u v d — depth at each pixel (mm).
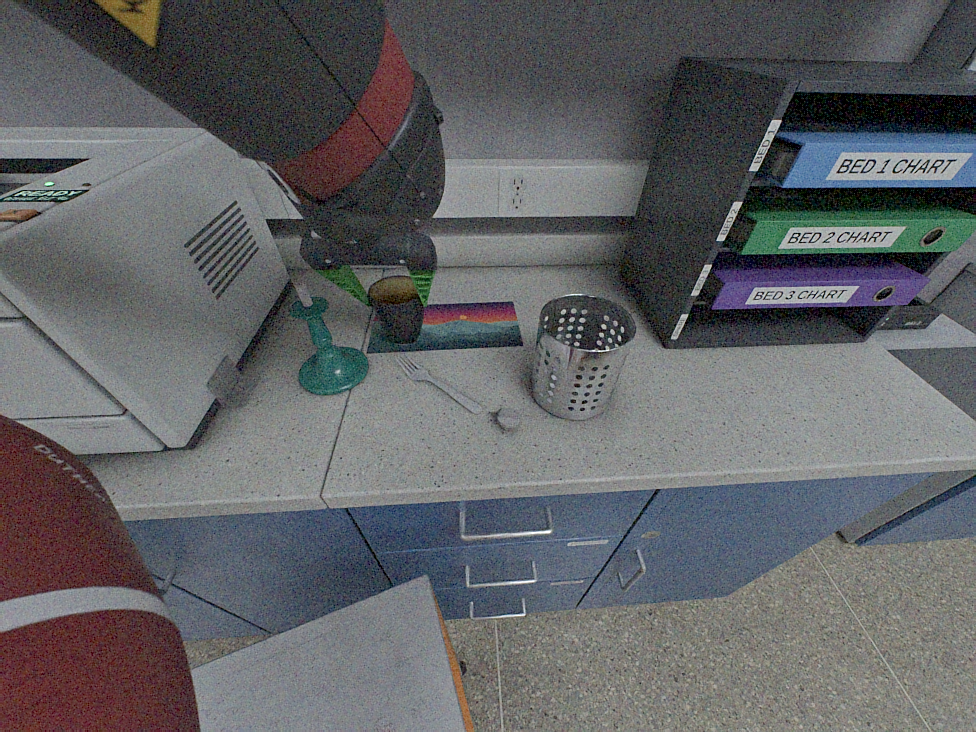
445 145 659
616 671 1021
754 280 516
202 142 495
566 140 667
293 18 107
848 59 613
